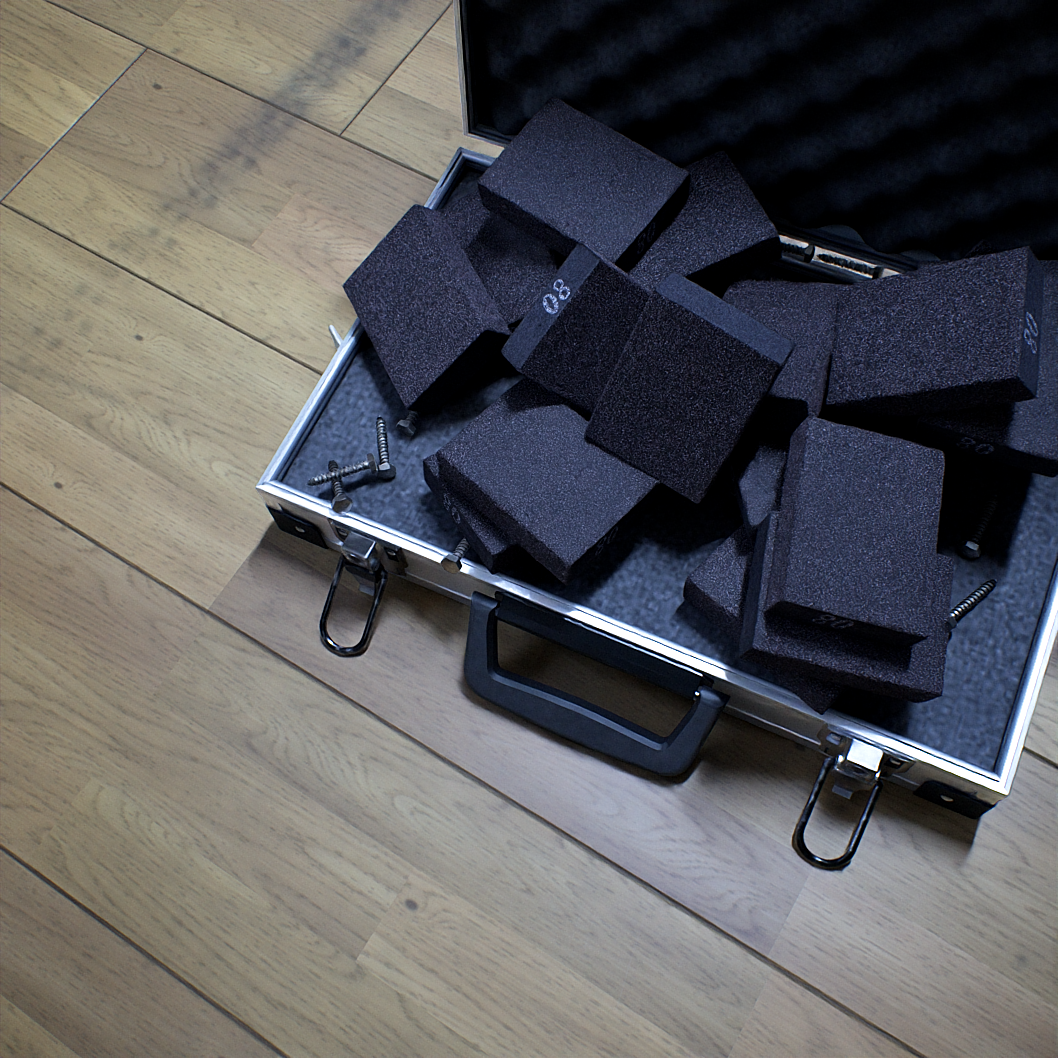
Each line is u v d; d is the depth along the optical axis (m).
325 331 0.836
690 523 0.700
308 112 0.923
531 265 0.714
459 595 0.731
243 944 0.668
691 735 0.664
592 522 0.644
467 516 0.671
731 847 0.672
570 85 0.748
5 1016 0.660
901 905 0.653
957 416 0.621
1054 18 0.591
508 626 0.736
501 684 0.698
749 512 0.643
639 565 0.691
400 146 0.902
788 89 0.689
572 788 0.692
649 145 0.773
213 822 0.697
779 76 0.687
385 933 0.665
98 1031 0.654
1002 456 0.628
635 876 0.669
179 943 0.670
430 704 0.719
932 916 0.650
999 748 0.635
